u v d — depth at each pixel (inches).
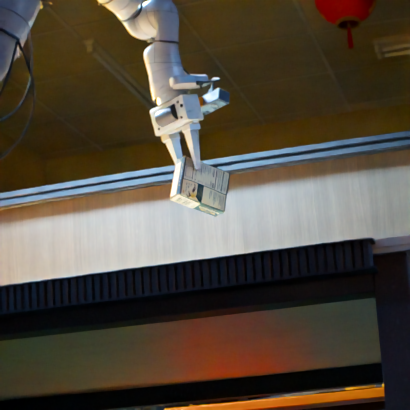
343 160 111.77
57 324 60.45
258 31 226.83
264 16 219.73
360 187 110.80
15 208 119.77
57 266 117.18
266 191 113.10
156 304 59.26
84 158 295.59
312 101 270.66
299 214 111.80
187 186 80.35
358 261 55.44
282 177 112.98
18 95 249.75
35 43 222.32
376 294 56.51
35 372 92.58
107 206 117.09
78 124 272.81
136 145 292.53
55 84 245.48
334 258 55.88
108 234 116.44
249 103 268.61
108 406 110.35
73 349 81.06
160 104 81.44
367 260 55.34
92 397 110.94
